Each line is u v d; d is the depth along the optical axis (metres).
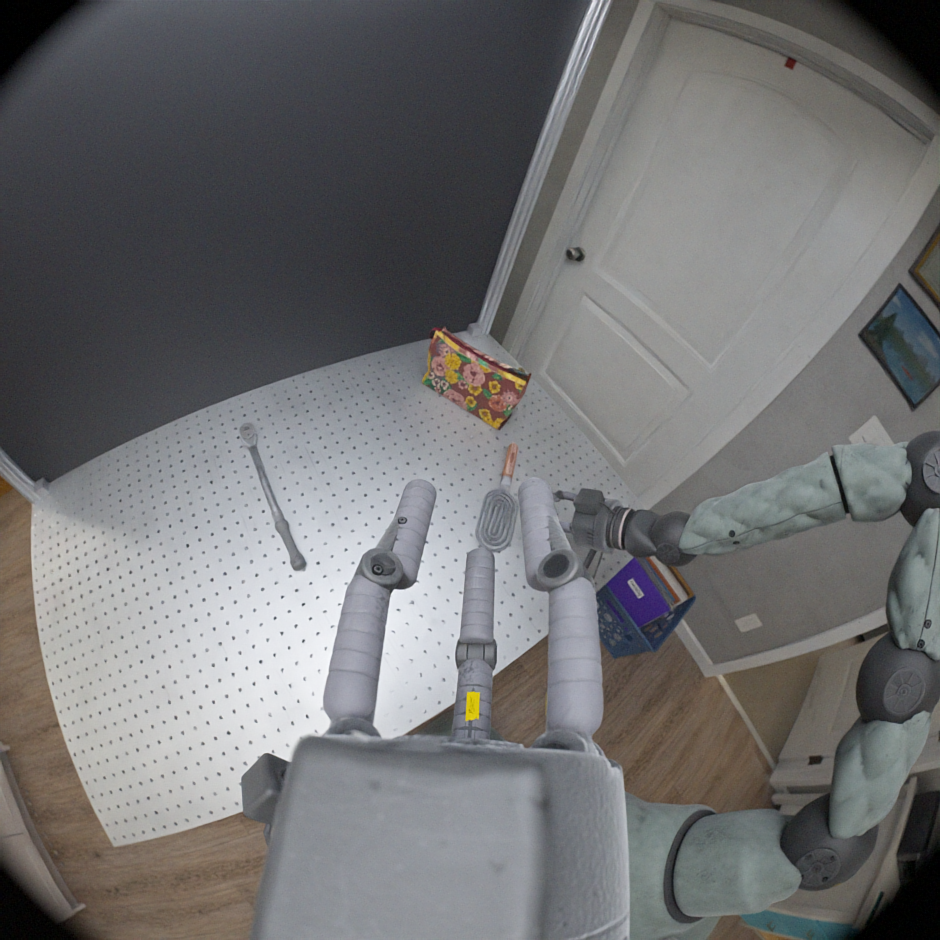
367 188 0.475
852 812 0.082
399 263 0.650
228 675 0.401
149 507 0.491
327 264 0.560
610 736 1.131
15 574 0.753
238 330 0.552
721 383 1.020
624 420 1.443
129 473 0.508
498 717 1.118
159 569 0.446
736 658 1.176
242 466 0.585
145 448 0.544
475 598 0.147
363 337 0.761
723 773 1.049
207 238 0.383
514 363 0.916
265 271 0.496
